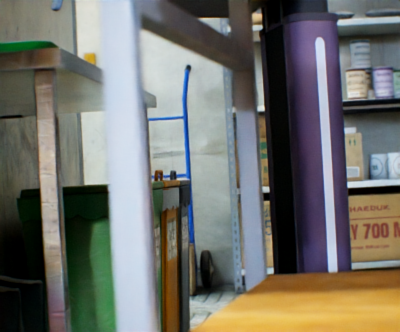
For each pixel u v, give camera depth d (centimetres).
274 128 210.7
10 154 287.3
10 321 224.2
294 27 196.5
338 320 78.1
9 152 286.4
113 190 68.7
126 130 68.5
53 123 151.6
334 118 196.4
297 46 196.2
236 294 490.4
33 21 320.9
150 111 542.0
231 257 537.1
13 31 296.7
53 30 348.0
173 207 323.2
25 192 269.7
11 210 285.0
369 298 89.9
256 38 521.7
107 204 267.9
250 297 96.5
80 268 270.1
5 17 288.7
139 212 68.3
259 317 82.7
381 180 485.6
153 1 74.2
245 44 115.0
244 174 115.0
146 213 69.2
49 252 151.5
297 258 200.3
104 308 270.1
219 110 538.1
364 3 530.3
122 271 68.6
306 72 195.5
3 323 223.7
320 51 196.0
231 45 103.3
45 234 151.6
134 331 68.4
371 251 488.2
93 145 545.2
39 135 151.8
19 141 297.6
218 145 538.1
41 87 151.8
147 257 68.8
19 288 238.7
